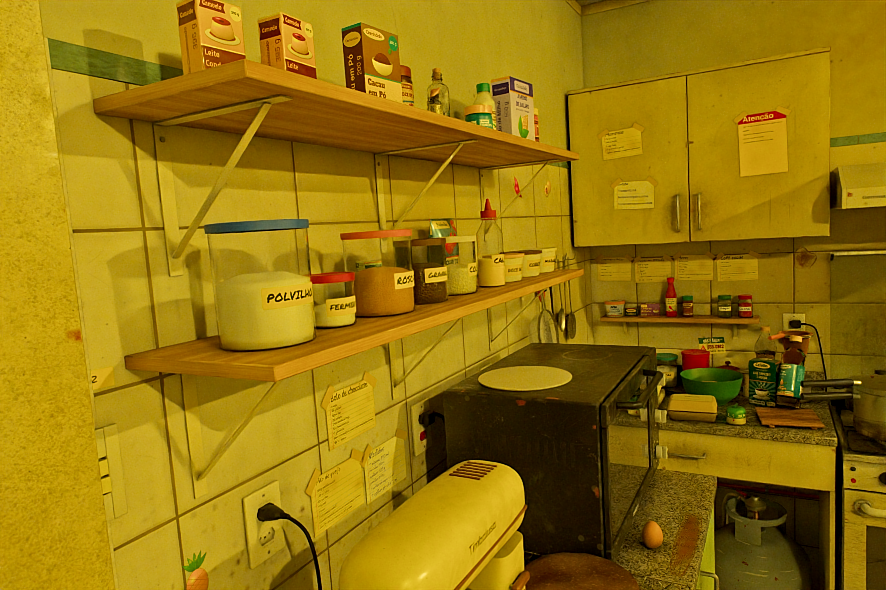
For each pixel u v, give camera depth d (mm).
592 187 2398
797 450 1918
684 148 2222
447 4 1552
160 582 819
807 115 2030
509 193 1907
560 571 1105
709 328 2539
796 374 2114
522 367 1448
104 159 754
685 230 2255
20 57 529
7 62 521
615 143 2334
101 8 752
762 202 2124
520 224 1988
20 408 532
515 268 1441
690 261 2540
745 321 2379
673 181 2254
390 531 739
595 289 2747
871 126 2195
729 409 2041
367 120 897
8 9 522
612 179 2358
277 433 1013
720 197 2186
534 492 1226
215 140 904
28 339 536
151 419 808
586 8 2611
